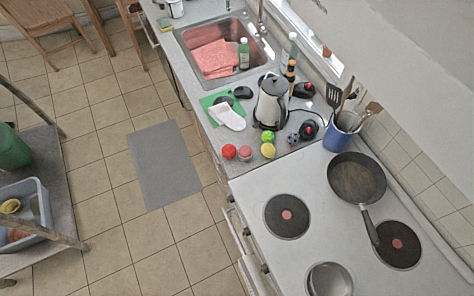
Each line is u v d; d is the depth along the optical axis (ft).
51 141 6.872
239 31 5.696
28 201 6.093
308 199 3.681
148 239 6.356
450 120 1.139
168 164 7.278
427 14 1.250
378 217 3.566
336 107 3.422
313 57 4.402
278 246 3.386
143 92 8.507
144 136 7.713
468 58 1.111
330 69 4.137
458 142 1.145
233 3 5.784
